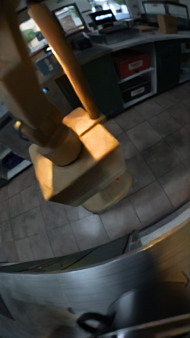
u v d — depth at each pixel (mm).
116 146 441
